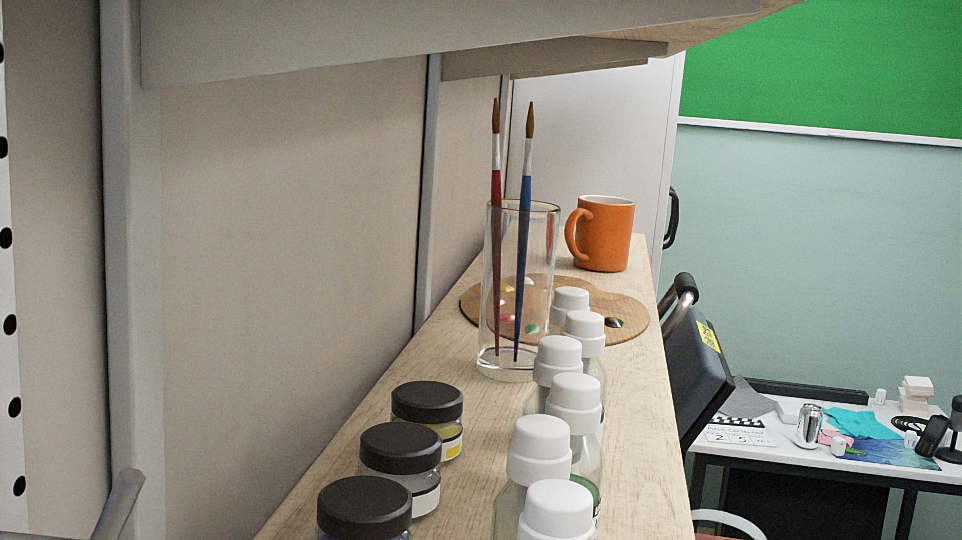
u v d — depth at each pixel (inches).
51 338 11.93
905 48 113.01
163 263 14.84
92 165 12.48
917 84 113.70
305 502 20.33
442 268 41.48
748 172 120.18
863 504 107.47
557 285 42.30
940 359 121.38
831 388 116.12
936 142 114.52
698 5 11.10
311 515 19.77
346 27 11.87
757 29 115.46
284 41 12.05
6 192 9.35
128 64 12.18
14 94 10.67
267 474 20.89
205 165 16.01
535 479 14.62
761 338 124.76
